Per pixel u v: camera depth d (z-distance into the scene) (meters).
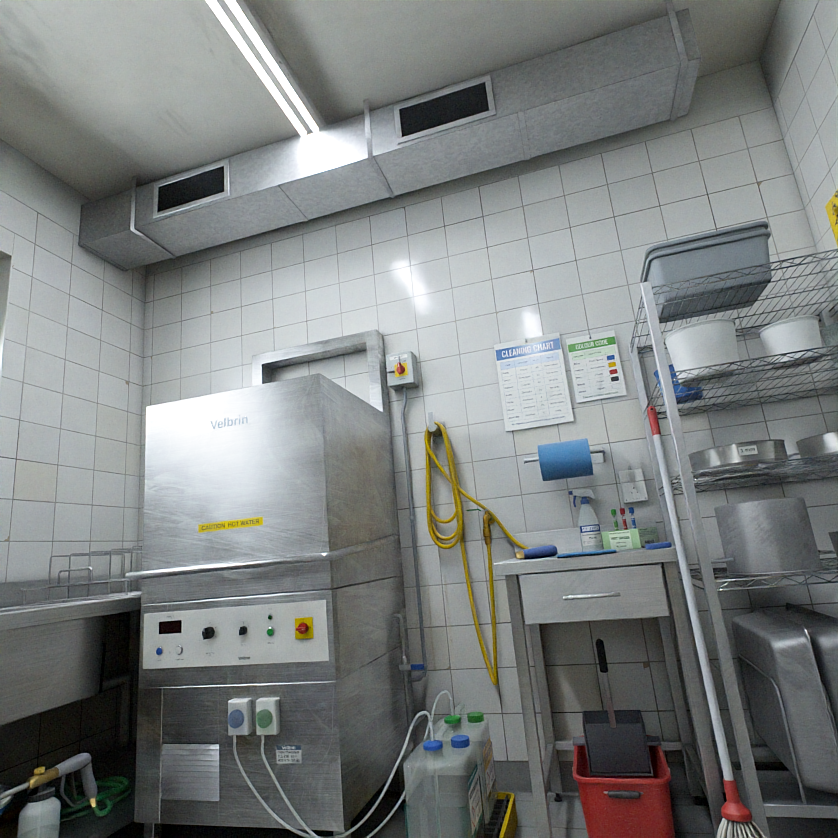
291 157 2.582
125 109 2.454
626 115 2.351
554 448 2.205
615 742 1.834
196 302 3.173
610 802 1.611
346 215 2.998
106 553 2.485
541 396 2.464
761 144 2.428
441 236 2.797
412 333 2.730
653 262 1.968
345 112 2.585
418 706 2.352
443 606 2.410
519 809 2.043
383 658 2.060
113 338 3.008
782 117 2.379
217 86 2.383
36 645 1.675
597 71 2.212
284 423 1.918
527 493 2.406
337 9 2.102
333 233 2.995
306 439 1.880
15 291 2.496
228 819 1.684
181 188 2.882
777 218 2.343
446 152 2.467
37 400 2.516
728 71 2.543
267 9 2.076
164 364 3.146
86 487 2.693
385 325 2.784
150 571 1.883
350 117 2.617
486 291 2.662
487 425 2.522
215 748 1.745
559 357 2.477
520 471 2.435
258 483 1.899
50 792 1.642
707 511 2.188
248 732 1.700
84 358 2.803
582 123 2.373
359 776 1.725
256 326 3.014
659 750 1.792
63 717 2.397
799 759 1.501
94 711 2.544
